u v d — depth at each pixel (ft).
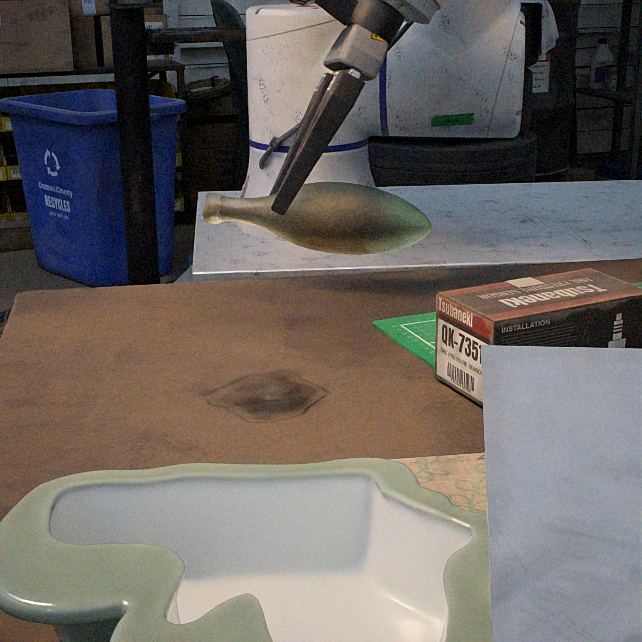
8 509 2.100
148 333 3.060
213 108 14.258
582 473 1.142
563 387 1.191
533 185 5.569
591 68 16.270
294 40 4.333
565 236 4.580
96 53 13.151
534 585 1.084
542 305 2.534
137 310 3.256
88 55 12.546
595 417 1.171
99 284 10.911
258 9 4.410
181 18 15.048
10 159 13.074
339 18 3.282
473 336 2.516
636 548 1.101
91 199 10.543
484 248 4.406
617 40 17.601
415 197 5.319
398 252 4.357
